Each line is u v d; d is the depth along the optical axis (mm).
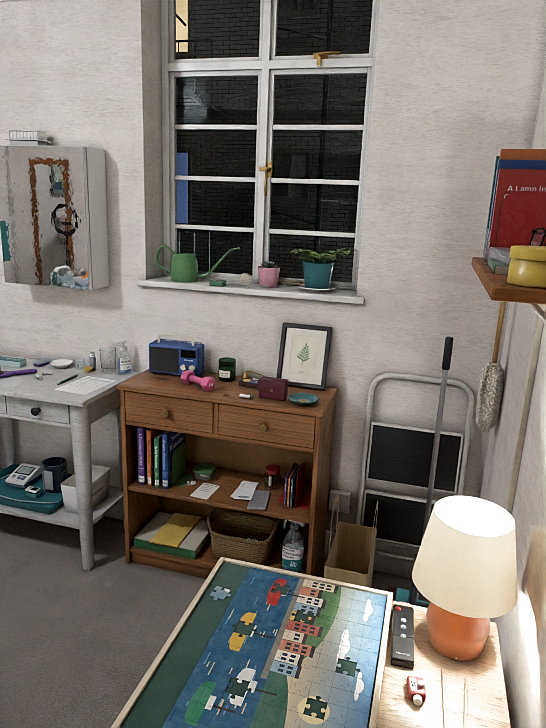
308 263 2226
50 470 2542
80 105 2318
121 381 2386
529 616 1185
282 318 2302
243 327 2358
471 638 1146
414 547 2381
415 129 1997
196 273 2419
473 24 1872
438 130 1978
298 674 1114
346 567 2293
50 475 2537
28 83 2358
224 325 2380
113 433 2670
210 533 2328
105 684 1815
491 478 1983
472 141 1957
